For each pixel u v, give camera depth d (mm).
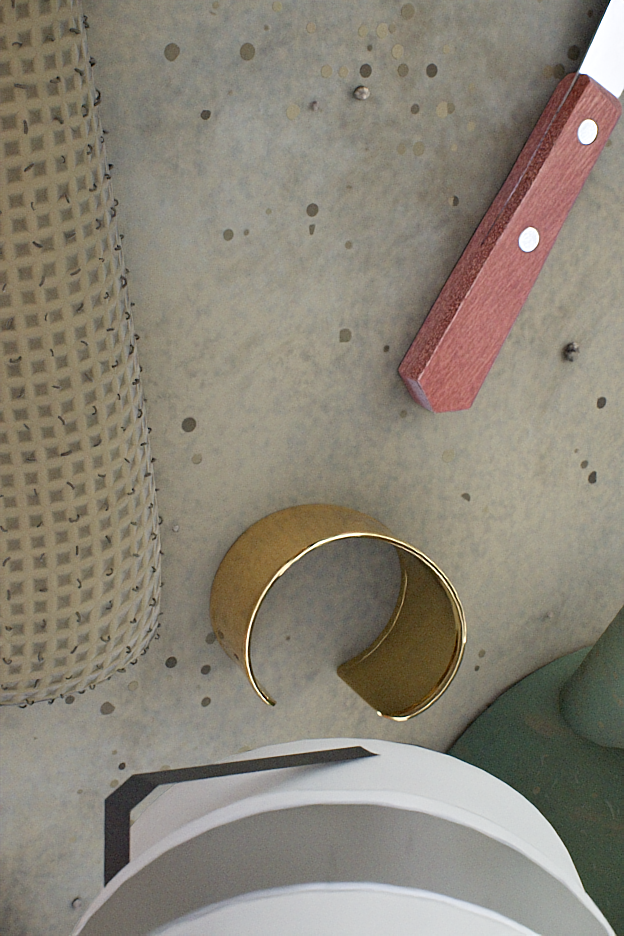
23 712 343
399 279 354
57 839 361
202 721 370
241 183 325
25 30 260
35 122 266
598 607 426
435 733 411
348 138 335
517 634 414
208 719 371
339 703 390
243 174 325
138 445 309
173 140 314
